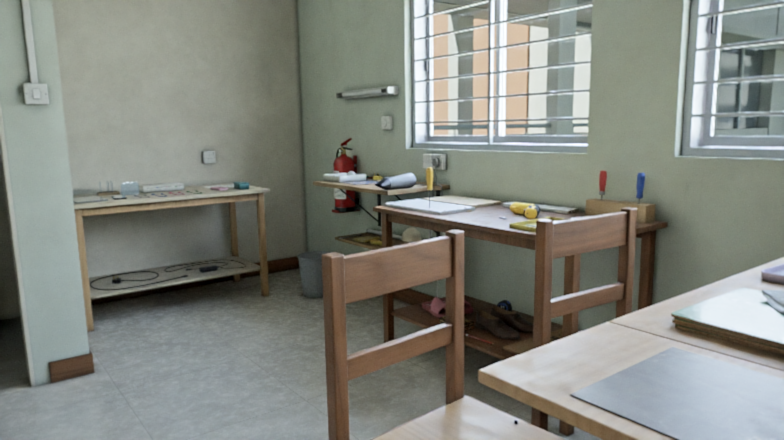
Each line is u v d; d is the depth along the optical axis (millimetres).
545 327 1600
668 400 813
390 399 2461
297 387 2591
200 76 4149
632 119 2429
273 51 4457
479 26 3120
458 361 1465
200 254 4304
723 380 873
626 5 2394
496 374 913
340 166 3998
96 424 2294
